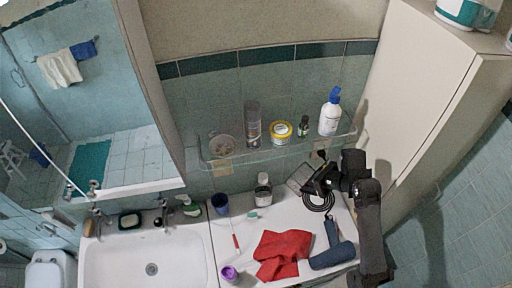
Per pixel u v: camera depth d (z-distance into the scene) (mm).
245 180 1052
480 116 513
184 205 968
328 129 759
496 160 577
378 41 656
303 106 795
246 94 702
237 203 1085
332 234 934
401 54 574
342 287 820
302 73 691
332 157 1086
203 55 577
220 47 580
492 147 589
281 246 899
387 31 603
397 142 669
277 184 1148
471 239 687
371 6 573
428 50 478
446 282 804
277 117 805
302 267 893
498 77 398
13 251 1157
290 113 805
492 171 595
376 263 501
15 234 1001
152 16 474
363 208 541
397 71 608
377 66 692
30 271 1051
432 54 469
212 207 1070
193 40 547
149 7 456
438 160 643
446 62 434
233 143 755
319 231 994
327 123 741
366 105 800
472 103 448
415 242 1036
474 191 678
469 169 697
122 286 914
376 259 506
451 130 515
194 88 641
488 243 604
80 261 850
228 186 1058
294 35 602
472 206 688
